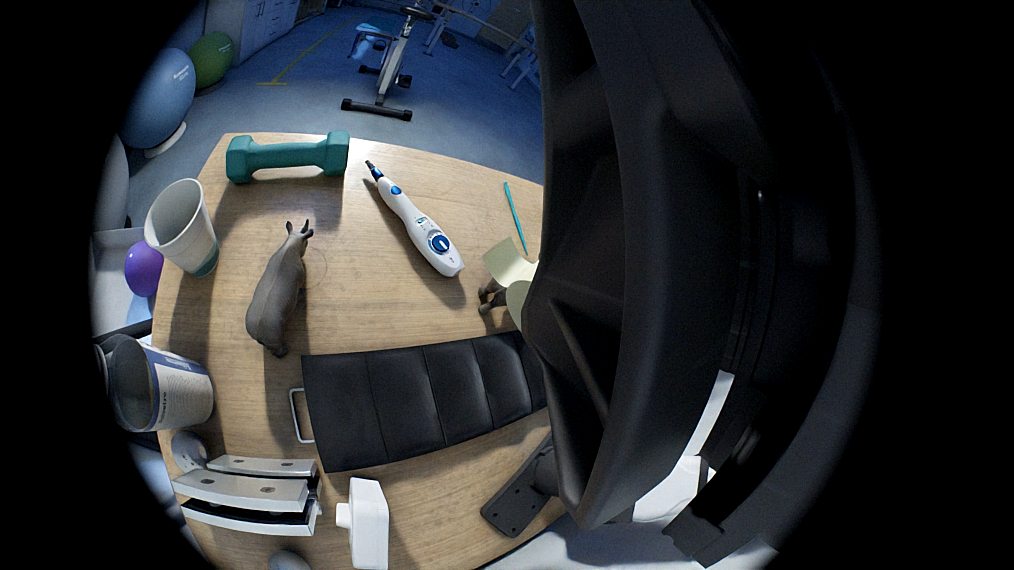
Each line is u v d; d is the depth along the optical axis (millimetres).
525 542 186
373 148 320
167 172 379
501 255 112
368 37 2034
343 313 213
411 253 285
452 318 279
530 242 420
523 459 240
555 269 62
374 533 87
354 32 1949
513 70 4733
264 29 749
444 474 190
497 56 4976
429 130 1635
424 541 137
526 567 135
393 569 101
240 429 104
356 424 154
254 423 116
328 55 1437
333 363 173
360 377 180
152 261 185
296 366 165
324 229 233
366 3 2900
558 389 57
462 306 293
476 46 4560
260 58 934
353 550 71
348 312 216
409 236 280
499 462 224
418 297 267
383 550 81
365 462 149
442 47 3100
